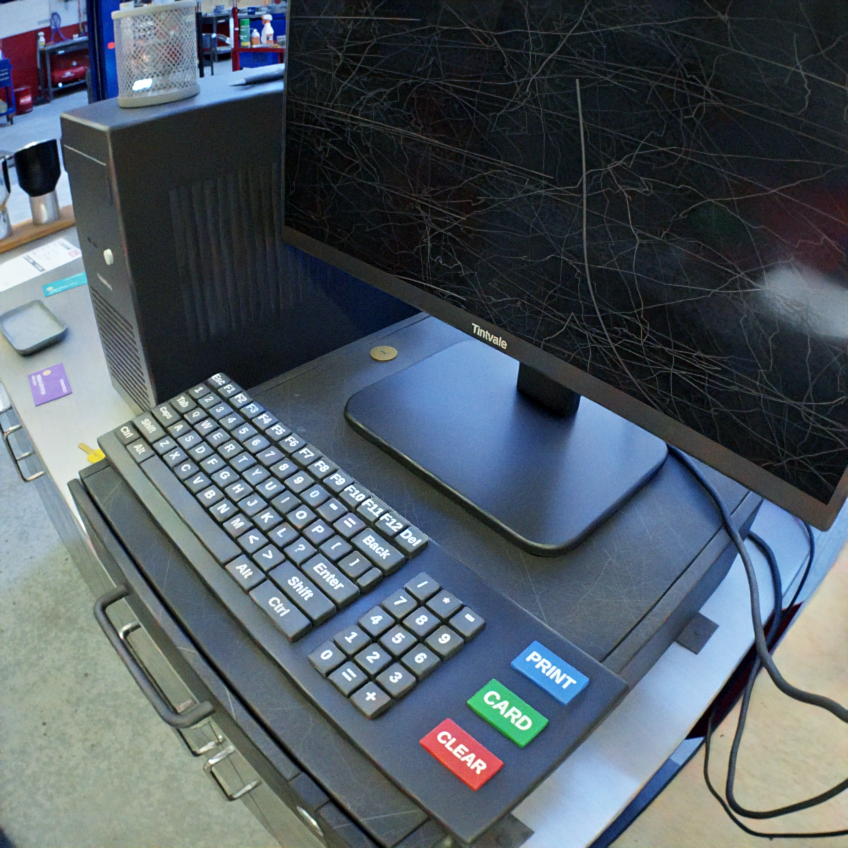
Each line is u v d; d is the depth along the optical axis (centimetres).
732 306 34.1
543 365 45.9
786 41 26.0
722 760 56.8
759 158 29.8
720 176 31.8
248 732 34.8
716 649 50.8
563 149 38.4
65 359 84.7
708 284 34.7
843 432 31.2
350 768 33.1
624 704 47.0
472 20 39.2
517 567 45.6
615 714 46.3
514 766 31.8
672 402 39.2
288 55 53.8
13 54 790.1
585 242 39.8
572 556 46.4
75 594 156.7
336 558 42.8
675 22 29.9
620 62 33.3
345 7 46.7
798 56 25.9
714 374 36.4
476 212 45.3
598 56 34.1
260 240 64.2
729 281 33.7
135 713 130.8
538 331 45.1
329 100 52.1
